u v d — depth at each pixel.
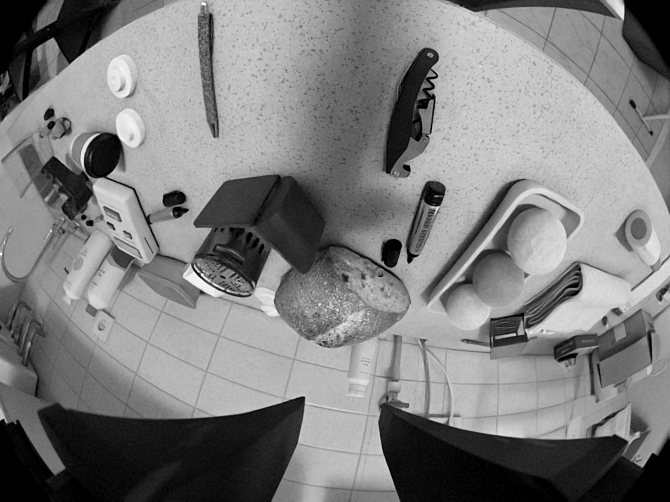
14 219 0.292
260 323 0.564
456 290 0.303
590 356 0.549
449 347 0.566
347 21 0.110
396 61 0.129
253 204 0.205
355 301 0.276
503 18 0.418
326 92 0.159
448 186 0.205
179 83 0.156
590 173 0.131
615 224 0.152
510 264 0.214
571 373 0.513
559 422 0.401
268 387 0.473
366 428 0.439
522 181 0.167
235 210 0.205
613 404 0.366
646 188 0.090
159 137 0.210
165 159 0.237
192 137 0.208
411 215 0.245
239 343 0.524
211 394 0.436
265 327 0.560
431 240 0.268
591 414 0.380
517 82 0.109
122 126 0.176
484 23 0.084
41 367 0.264
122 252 0.457
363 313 0.284
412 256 0.270
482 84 0.123
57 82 0.102
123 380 0.388
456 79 0.127
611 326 0.350
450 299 0.303
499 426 0.431
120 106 0.170
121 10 0.380
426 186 0.211
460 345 0.544
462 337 0.496
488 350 0.557
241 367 0.490
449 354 0.565
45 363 0.284
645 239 0.101
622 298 0.184
